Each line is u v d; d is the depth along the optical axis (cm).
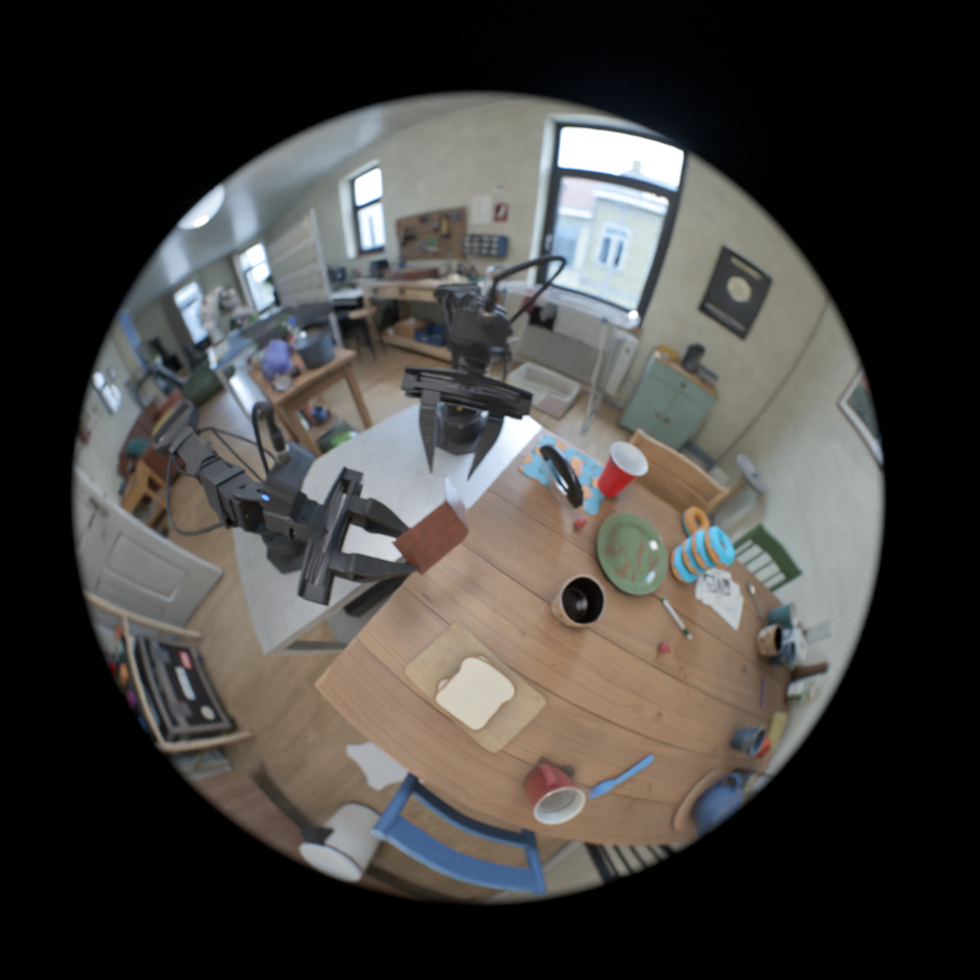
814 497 41.8
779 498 69.9
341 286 256.1
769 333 61.7
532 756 26.0
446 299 39.7
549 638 38.4
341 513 22.2
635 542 48.0
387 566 21.9
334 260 238.6
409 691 32.3
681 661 33.3
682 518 52.8
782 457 72.9
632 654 35.8
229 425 184.6
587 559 46.8
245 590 44.3
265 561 49.6
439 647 36.5
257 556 50.0
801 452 55.2
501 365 232.1
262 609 42.7
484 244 141.2
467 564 45.8
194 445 17.9
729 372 107.6
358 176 106.8
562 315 136.5
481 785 22.6
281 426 177.5
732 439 137.0
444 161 78.2
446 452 71.7
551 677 34.4
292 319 93.7
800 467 55.3
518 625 39.7
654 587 41.1
